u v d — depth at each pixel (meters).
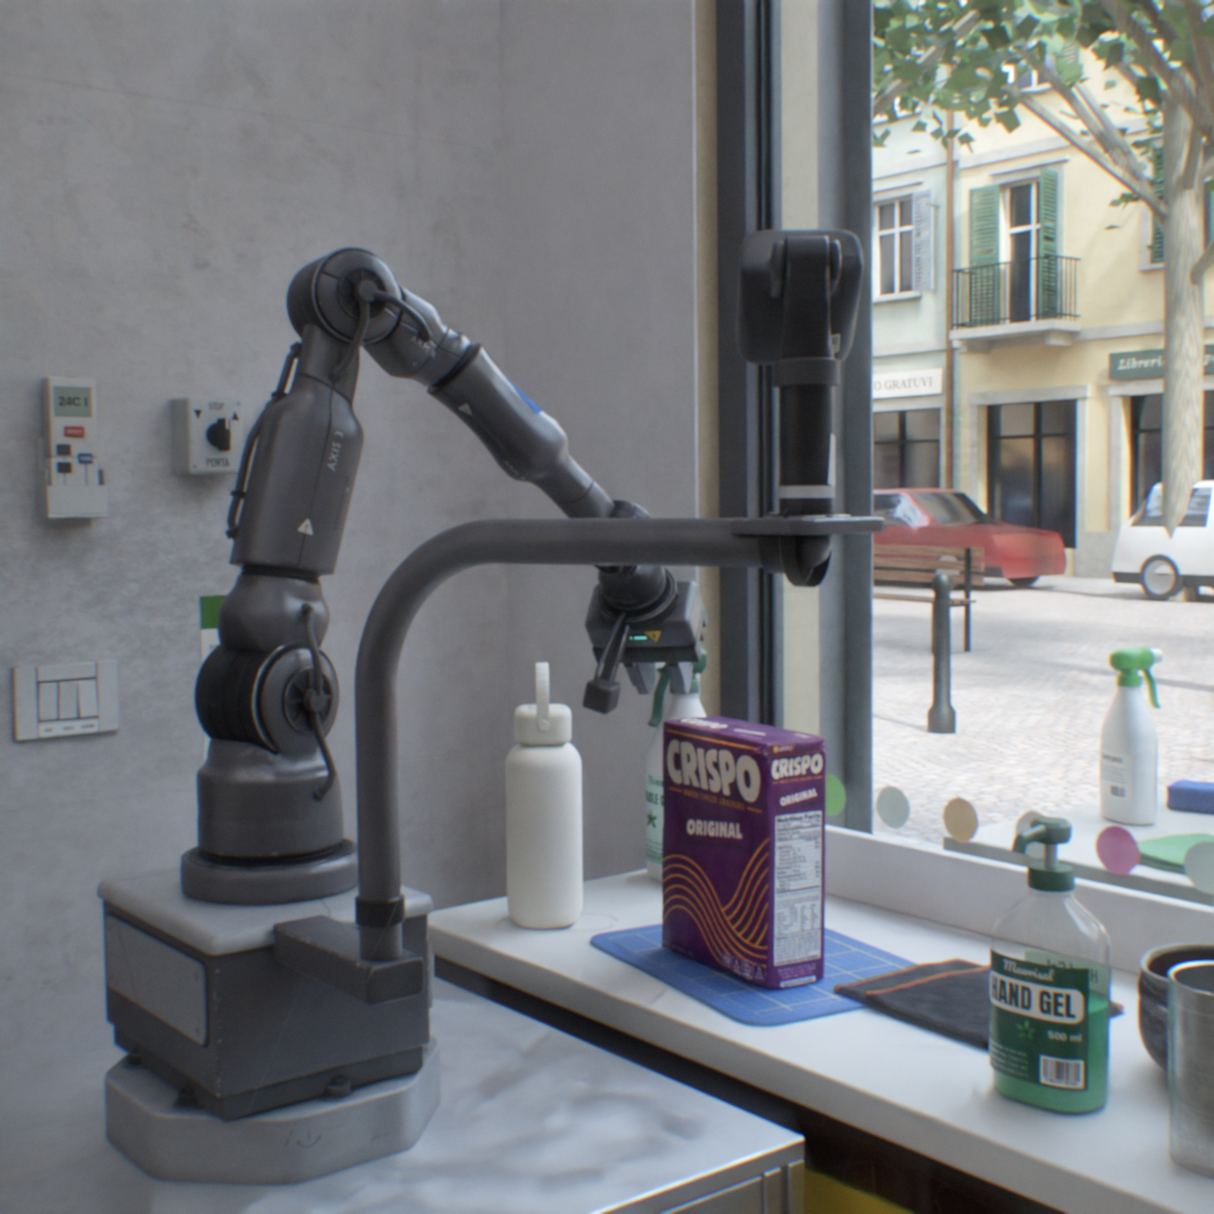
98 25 1.783
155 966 1.099
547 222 2.055
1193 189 19.231
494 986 1.519
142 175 1.822
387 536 2.044
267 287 1.925
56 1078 1.254
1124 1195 0.952
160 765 1.865
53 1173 1.076
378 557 2.037
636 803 1.966
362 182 1.999
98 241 1.793
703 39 1.831
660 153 1.874
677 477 1.877
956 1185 1.080
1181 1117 0.982
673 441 1.879
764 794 1.321
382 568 2.041
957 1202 1.080
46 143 1.753
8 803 1.757
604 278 1.968
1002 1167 1.024
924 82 18.298
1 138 1.722
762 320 0.842
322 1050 1.078
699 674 1.869
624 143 1.925
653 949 1.460
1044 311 26.028
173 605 1.867
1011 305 25.456
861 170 2.028
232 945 1.029
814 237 0.795
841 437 2.066
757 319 0.842
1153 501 19.843
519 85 2.090
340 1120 1.073
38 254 1.752
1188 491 19.430
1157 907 1.359
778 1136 1.125
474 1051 1.305
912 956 1.441
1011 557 21.975
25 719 1.756
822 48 2.014
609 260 1.958
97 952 1.828
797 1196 1.122
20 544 1.753
